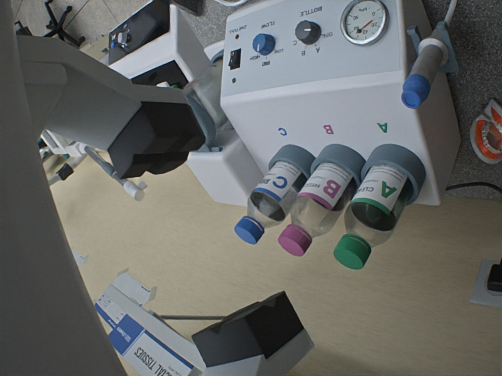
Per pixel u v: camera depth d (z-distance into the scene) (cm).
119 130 8.1
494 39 37.8
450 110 46.7
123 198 151.3
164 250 103.7
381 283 59.6
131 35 96.3
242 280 78.5
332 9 42.7
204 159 65.5
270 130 56.5
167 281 91.6
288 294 69.0
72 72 6.6
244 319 6.6
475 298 45.8
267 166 64.2
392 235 66.4
